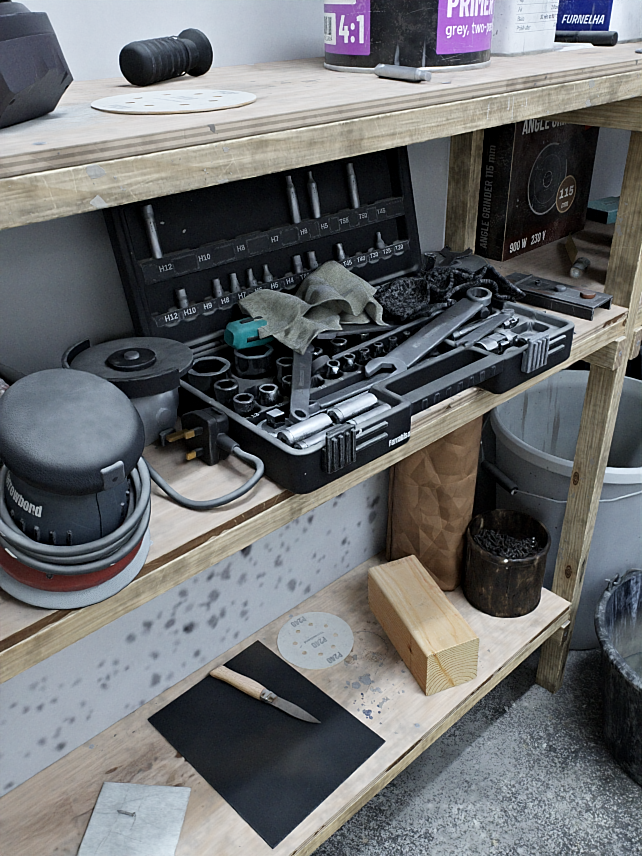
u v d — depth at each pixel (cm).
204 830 95.5
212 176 50.0
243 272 86.2
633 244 97.8
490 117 67.2
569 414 156.4
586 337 96.1
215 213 82.8
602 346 100.2
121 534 51.7
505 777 126.2
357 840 117.5
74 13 71.0
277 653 120.6
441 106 62.4
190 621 113.1
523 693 140.9
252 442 67.9
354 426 64.8
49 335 81.1
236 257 83.5
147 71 66.0
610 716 124.5
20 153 41.3
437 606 116.3
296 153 54.1
